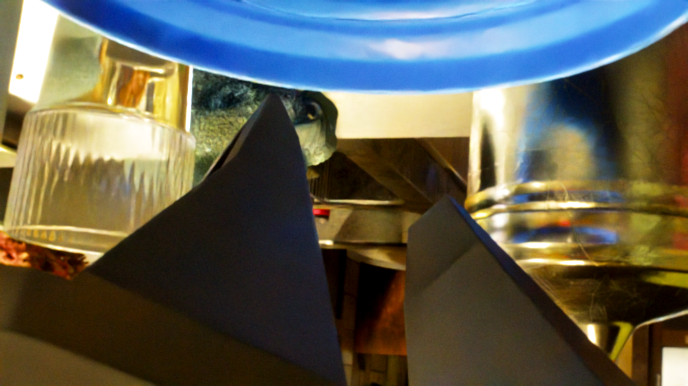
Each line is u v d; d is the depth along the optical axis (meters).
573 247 0.268
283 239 0.083
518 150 0.287
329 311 0.075
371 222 1.917
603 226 0.266
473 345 0.127
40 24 0.359
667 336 4.574
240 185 0.088
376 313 2.636
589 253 0.266
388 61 0.300
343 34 0.299
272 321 0.067
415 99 0.409
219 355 0.059
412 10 0.289
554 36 0.270
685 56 0.277
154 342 0.056
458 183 1.585
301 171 0.106
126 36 0.273
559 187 0.274
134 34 0.275
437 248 0.142
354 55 0.301
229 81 0.385
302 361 0.064
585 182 0.270
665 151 0.270
